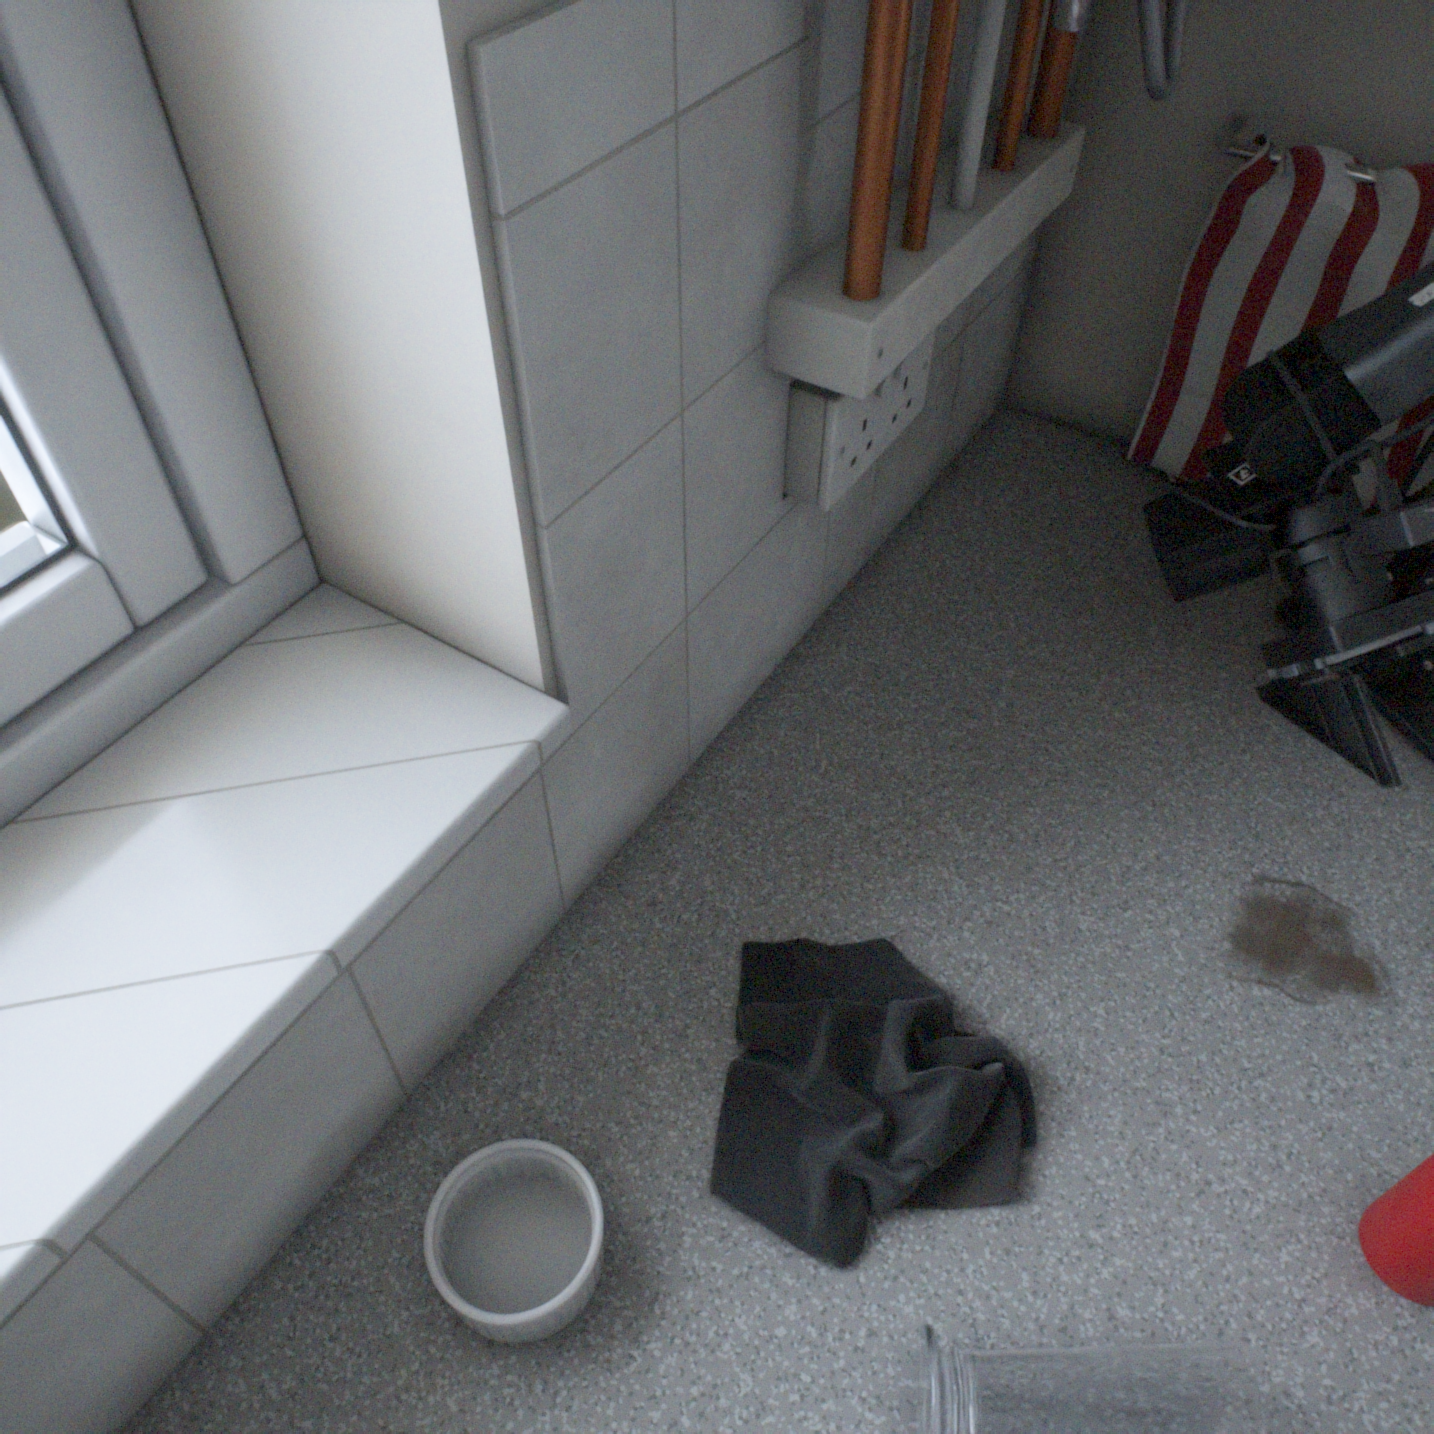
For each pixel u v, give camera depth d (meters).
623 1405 0.567
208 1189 0.540
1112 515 1.026
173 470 0.588
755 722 0.867
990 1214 0.624
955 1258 0.610
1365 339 0.666
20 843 0.565
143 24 0.471
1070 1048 0.688
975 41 0.645
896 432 0.816
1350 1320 0.587
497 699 0.624
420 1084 0.679
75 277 0.503
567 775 0.677
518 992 0.719
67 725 0.582
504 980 0.720
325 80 0.433
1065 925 0.744
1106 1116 0.660
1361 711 0.718
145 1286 0.529
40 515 0.586
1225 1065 0.679
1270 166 0.844
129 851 0.560
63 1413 0.516
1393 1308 0.590
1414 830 0.791
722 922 0.750
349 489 0.611
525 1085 0.678
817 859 0.782
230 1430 0.562
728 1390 0.570
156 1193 0.507
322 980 0.526
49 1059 0.488
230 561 0.628
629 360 0.552
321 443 0.598
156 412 0.558
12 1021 0.500
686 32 0.486
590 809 0.723
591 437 0.552
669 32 0.477
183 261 0.531
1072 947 0.734
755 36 0.530
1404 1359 0.575
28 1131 0.467
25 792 0.577
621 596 0.643
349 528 0.638
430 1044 0.670
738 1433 0.558
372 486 0.596
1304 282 0.871
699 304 0.585
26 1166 0.458
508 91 0.415
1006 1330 0.586
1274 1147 0.646
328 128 0.448
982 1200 0.625
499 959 0.702
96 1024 0.499
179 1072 0.483
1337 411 0.687
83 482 0.547
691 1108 0.667
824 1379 0.573
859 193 0.596
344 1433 0.561
